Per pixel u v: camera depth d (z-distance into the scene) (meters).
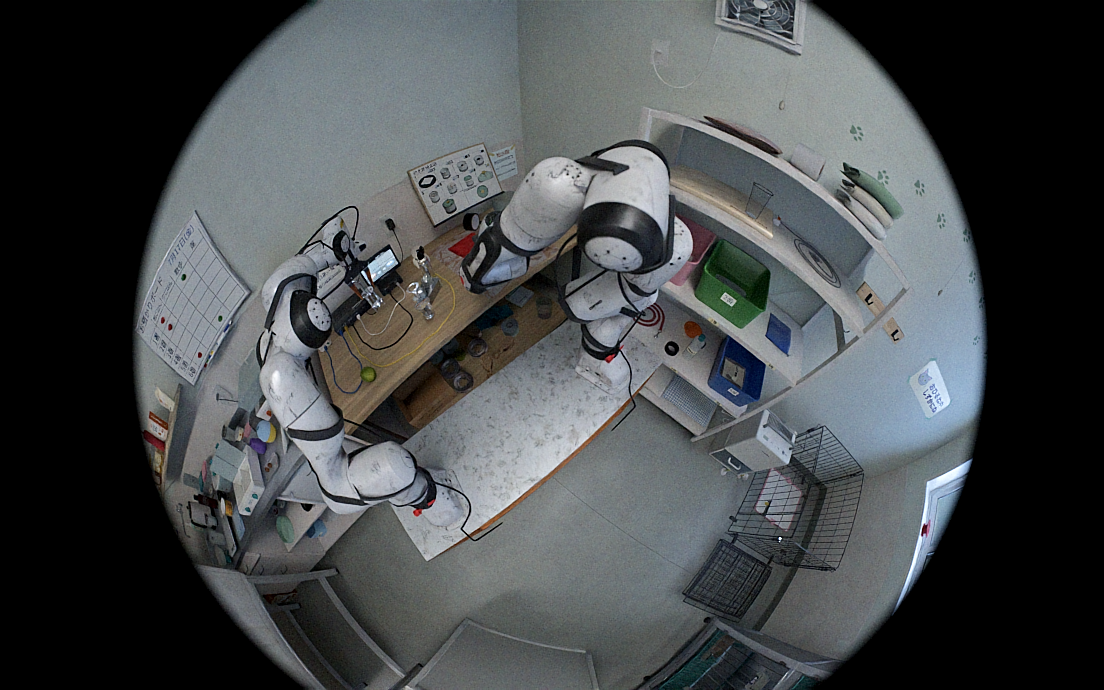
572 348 0.905
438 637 0.616
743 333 0.713
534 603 0.850
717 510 1.105
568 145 0.986
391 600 0.714
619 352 0.781
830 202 0.245
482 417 0.763
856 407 0.606
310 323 0.271
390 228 0.868
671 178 0.570
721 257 0.861
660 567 0.951
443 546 0.529
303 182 0.425
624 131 0.765
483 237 0.398
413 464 0.395
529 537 1.082
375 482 0.313
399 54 0.315
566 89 0.723
